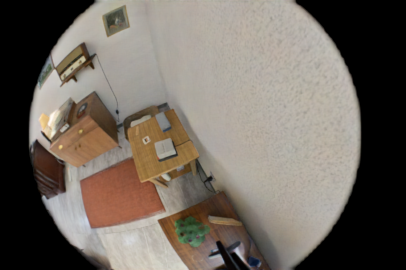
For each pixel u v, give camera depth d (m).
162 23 0.486
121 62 0.997
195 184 1.262
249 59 0.192
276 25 0.095
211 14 0.190
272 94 0.185
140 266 0.670
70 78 0.641
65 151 0.860
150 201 1.160
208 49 0.292
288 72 0.131
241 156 0.397
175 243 0.562
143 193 1.205
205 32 0.256
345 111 0.056
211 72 0.344
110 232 0.893
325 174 0.108
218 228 0.614
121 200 1.143
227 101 0.342
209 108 0.483
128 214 1.060
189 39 0.350
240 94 0.273
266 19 0.101
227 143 0.464
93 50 0.685
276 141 0.221
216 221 0.486
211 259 0.484
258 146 0.289
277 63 0.141
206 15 0.205
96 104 1.024
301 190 0.172
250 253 0.474
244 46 0.182
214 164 0.770
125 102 1.428
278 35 0.106
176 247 0.545
